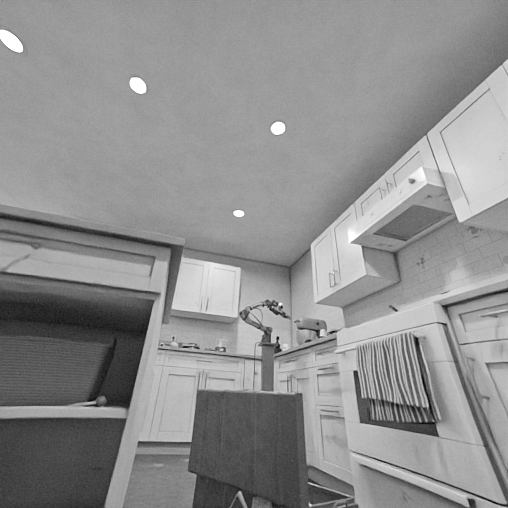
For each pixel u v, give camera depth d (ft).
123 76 6.585
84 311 3.362
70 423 3.606
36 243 2.544
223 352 10.146
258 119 7.299
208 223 11.774
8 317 3.819
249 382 10.009
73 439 3.550
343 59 5.972
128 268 2.830
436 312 4.048
